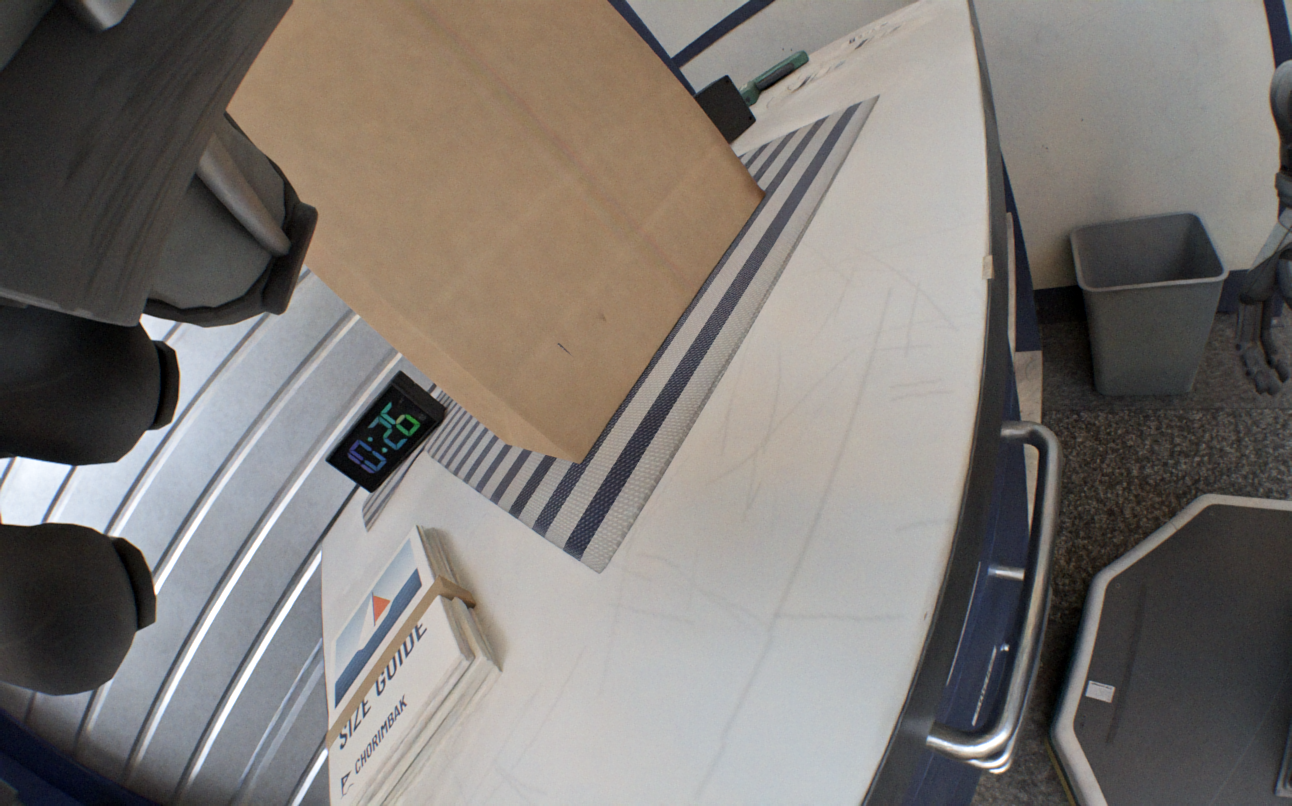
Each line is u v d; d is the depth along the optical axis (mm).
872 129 251
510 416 243
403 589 202
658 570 133
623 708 106
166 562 408
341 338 571
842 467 114
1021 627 114
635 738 97
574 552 163
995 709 104
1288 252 148
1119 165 564
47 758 213
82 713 282
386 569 237
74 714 272
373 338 601
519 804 101
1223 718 214
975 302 116
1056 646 571
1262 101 266
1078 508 680
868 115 271
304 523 533
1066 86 530
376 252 152
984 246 127
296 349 531
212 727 412
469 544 228
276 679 484
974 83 204
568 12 196
